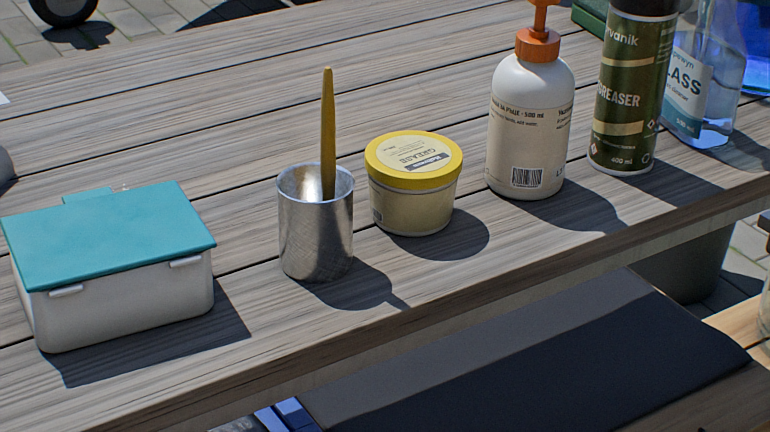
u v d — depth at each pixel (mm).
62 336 840
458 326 991
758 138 1164
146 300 858
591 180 1084
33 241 854
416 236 993
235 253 967
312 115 1182
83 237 860
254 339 871
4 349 853
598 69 1294
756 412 1520
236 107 1194
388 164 970
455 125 1171
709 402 1535
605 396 1526
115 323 856
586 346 1621
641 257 1094
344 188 938
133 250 847
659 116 1072
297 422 1423
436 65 1292
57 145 1117
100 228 871
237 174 1078
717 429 1491
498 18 1411
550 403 1514
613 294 1722
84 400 808
